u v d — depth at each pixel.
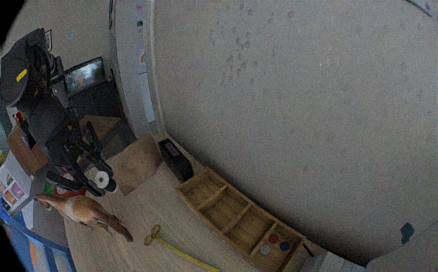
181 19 0.232
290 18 0.122
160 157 0.390
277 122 0.202
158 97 0.453
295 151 0.201
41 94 0.061
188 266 0.183
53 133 0.083
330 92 0.134
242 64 0.198
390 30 0.051
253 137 0.247
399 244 0.078
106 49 1.234
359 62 0.096
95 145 0.171
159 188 0.318
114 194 0.272
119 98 1.765
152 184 0.324
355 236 0.161
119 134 0.571
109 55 1.319
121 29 0.742
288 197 0.249
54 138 0.090
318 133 0.165
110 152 1.298
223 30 0.188
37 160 0.560
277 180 0.251
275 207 0.289
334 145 0.154
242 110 0.238
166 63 0.344
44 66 0.088
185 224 0.256
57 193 0.157
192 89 0.309
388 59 0.069
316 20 0.104
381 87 0.088
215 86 0.256
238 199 0.299
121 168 0.304
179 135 0.473
